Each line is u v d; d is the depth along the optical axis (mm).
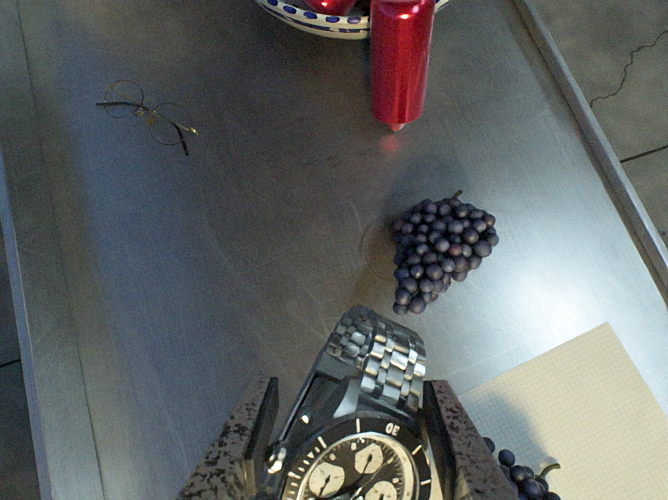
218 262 468
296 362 440
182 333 451
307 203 482
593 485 404
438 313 448
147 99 501
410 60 400
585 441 413
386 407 112
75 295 464
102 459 423
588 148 488
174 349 447
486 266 458
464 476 84
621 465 407
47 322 414
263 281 461
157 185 492
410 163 490
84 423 420
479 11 537
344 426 102
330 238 471
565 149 488
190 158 499
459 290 453
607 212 469
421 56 402
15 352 1321
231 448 92
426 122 502
